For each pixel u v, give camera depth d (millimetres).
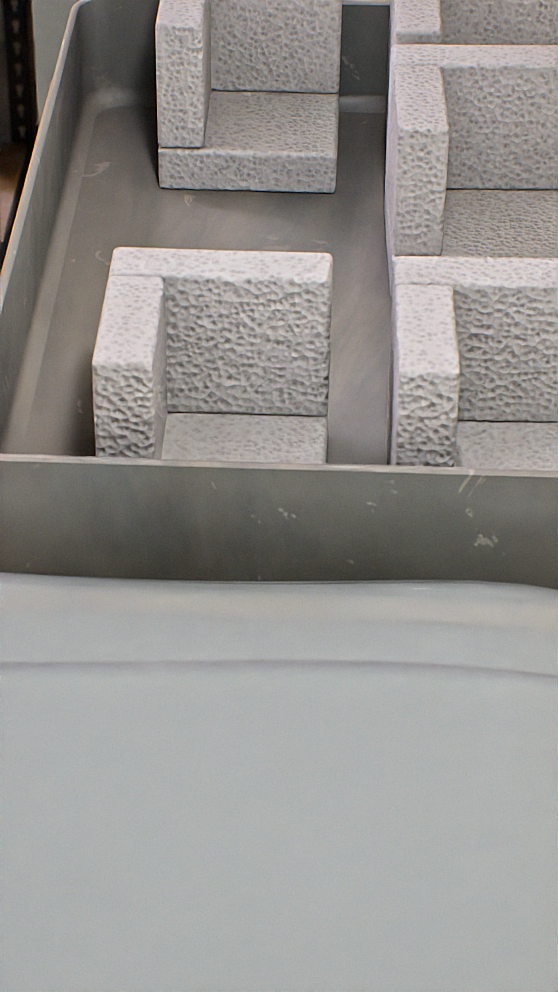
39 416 795
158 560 712
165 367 745
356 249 891
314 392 757
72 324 844
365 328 844
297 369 752
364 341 836
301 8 938
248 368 752
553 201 885
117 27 976
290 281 734
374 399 805
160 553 710
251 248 891
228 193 927
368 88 987
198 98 905
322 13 938
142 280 731
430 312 716
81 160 947
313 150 918
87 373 817
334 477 692
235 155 918
